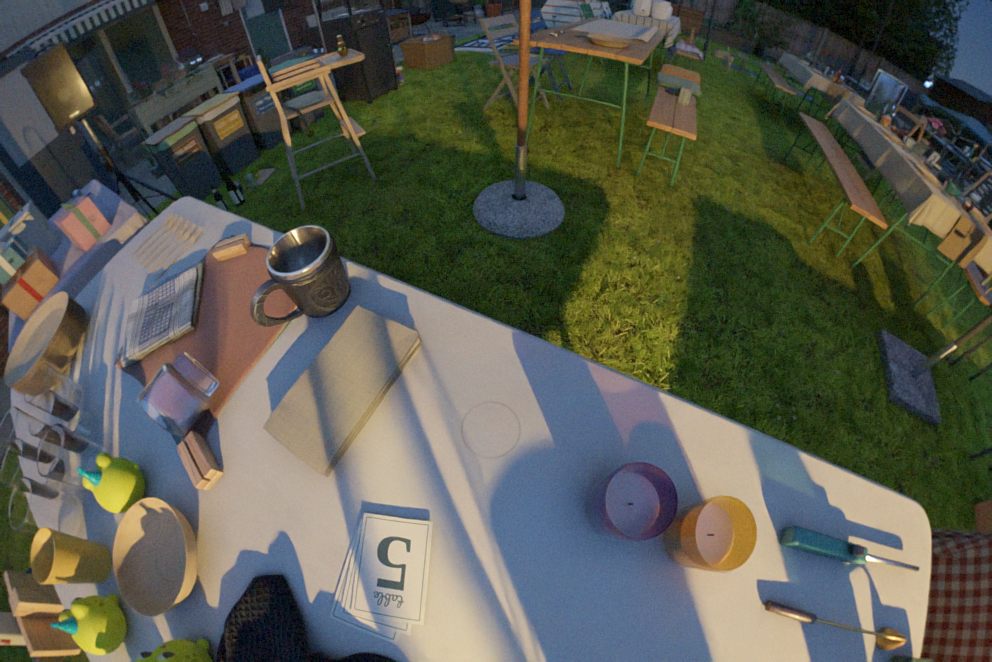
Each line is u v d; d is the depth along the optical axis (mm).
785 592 232
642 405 375
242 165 2312
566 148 2163
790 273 1478
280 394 396
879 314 1305
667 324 1314
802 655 185
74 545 201
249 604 239
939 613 185
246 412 381
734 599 241
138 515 266
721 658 207
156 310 463
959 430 828
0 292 1133
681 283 1443
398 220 1751
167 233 640
